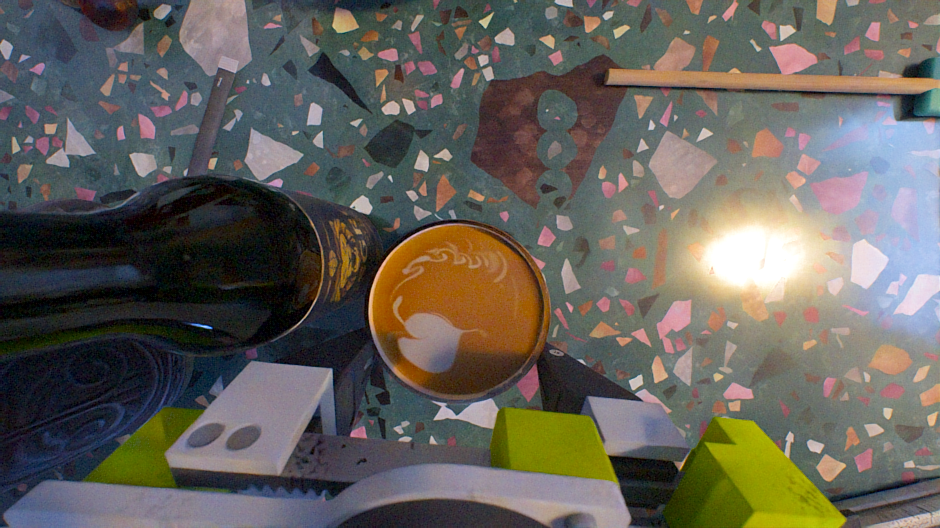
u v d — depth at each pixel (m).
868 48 0.196
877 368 0.205
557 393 0.116
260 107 0.209
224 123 0.210
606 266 0.207
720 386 0.208
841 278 0.203
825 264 0.203
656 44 0.199
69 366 0.155
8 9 0.211
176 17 0.208
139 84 0.211
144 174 0.214
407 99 0.206
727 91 0.199
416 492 0.054
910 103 0.196
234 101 0.209
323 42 0.206
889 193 0.199
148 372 0.187
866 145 0.198
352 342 0.126
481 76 0.204
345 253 0.119
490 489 0.055
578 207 0.206
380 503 0.055
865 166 0.199
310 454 0.071
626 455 0.082
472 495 0.054
